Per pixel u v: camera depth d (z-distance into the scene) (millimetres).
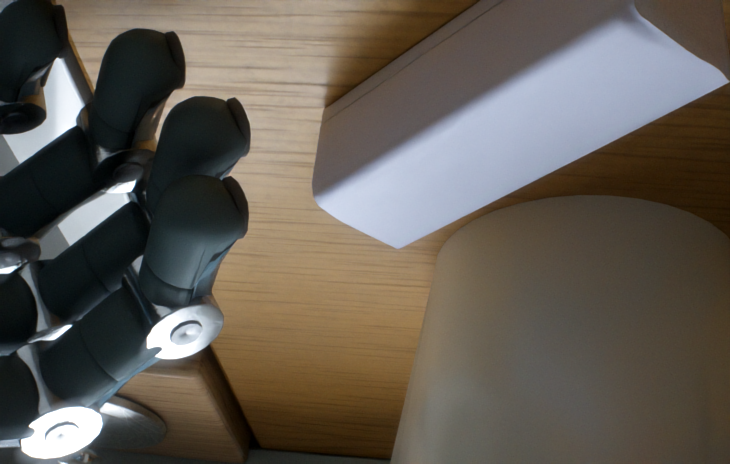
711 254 255
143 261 185
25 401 186
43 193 206
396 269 301
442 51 201
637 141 233
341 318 335
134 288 191
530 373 234
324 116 233
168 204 175
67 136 206
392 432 430
